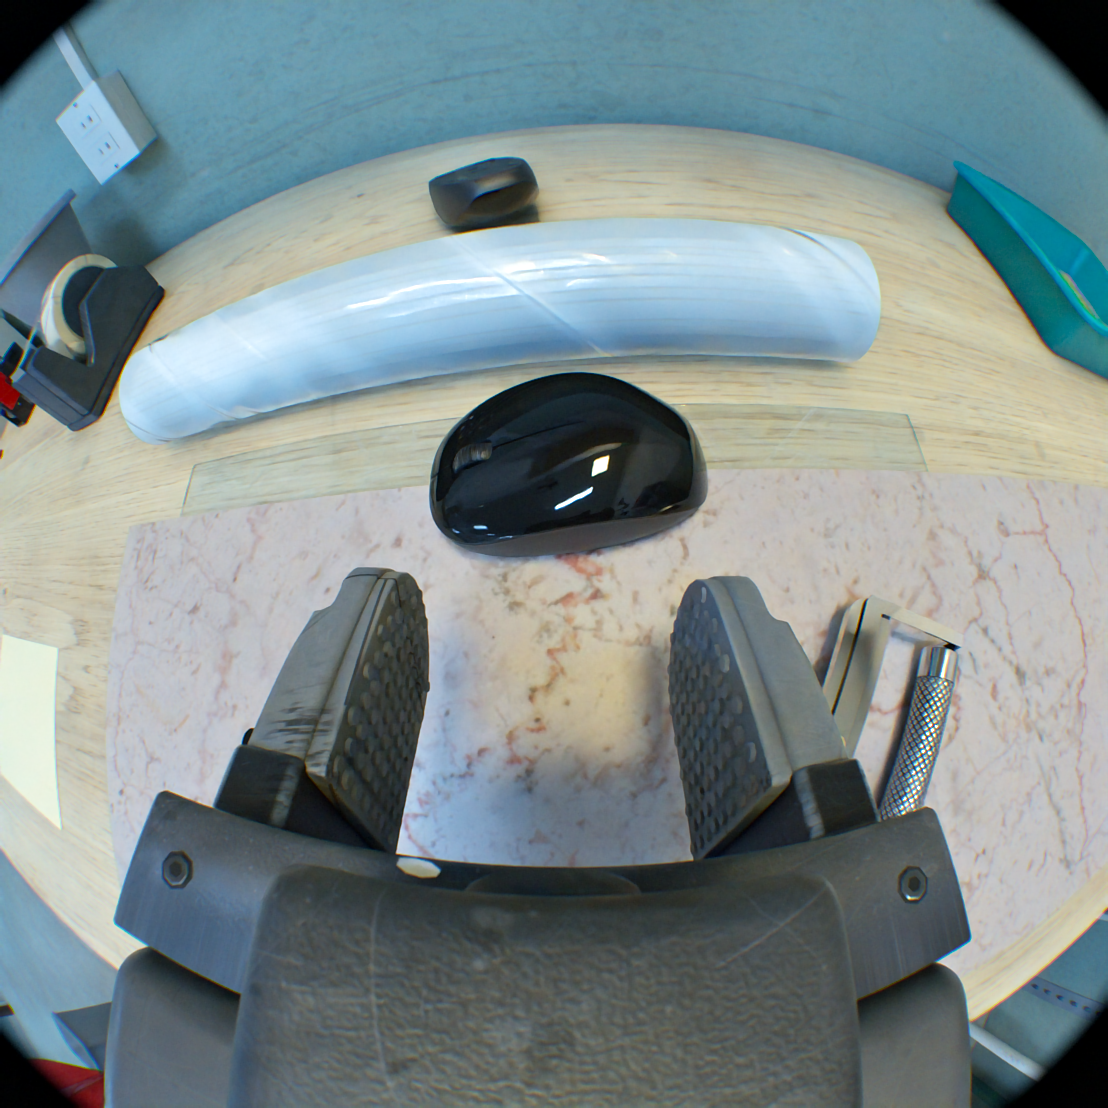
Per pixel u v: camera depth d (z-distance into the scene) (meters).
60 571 0.200
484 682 0.151
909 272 0.199
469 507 0.146
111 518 0.203
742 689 0.063
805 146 0.262
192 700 0.159
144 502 0.201
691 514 0.161
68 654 0.179
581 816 0.134
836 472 0.159
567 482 0.131
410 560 0.167
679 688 0.094
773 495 0.159
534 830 0.134
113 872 0.135
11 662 0.186
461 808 0.138
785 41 0.166
